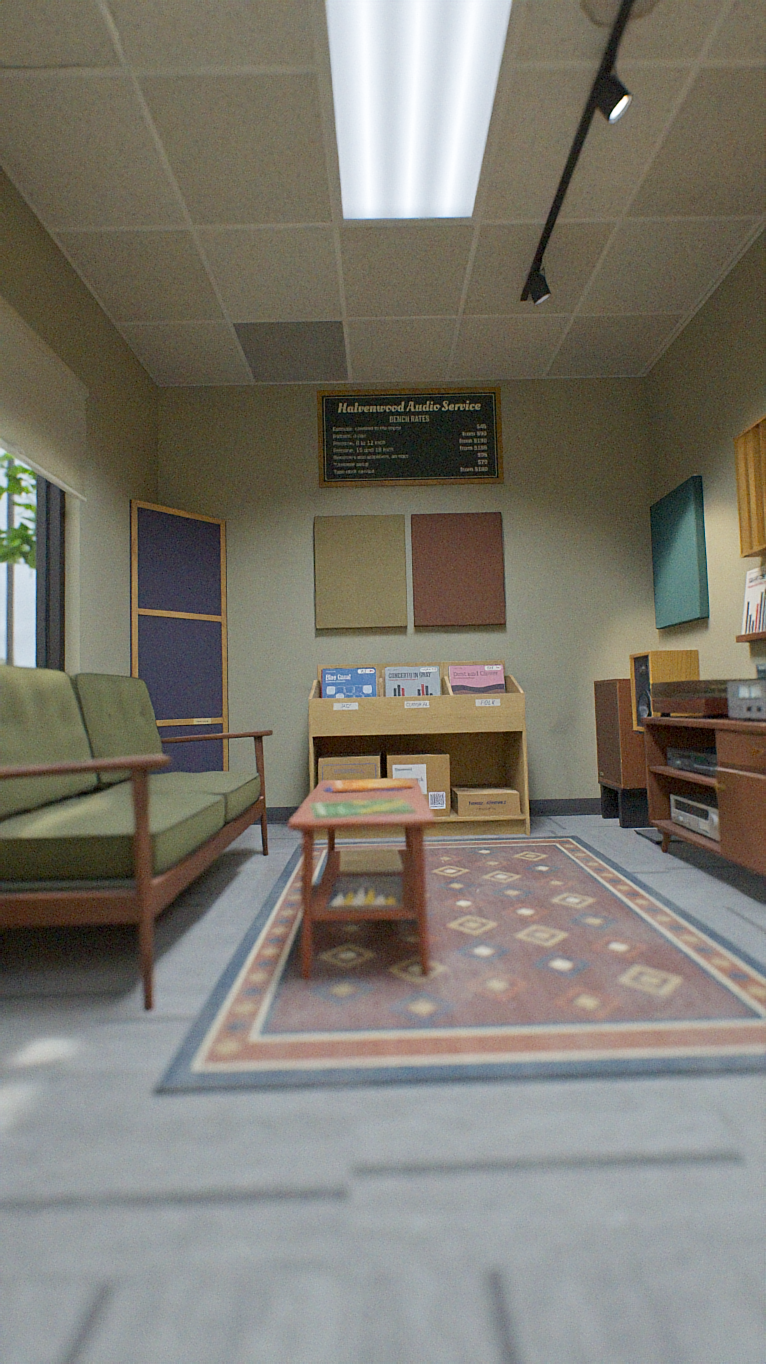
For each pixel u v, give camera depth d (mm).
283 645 3600
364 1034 1259
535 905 2015
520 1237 781
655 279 2850
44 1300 714
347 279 2794
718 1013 1305
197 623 3461
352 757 3101
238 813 2272
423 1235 787
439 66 1861
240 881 2398
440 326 3163
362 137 2088
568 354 3452
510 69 1880
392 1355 644
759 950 1629
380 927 1855
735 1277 720
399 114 2009
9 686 1705
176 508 3638
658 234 2572
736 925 1809
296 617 3610
